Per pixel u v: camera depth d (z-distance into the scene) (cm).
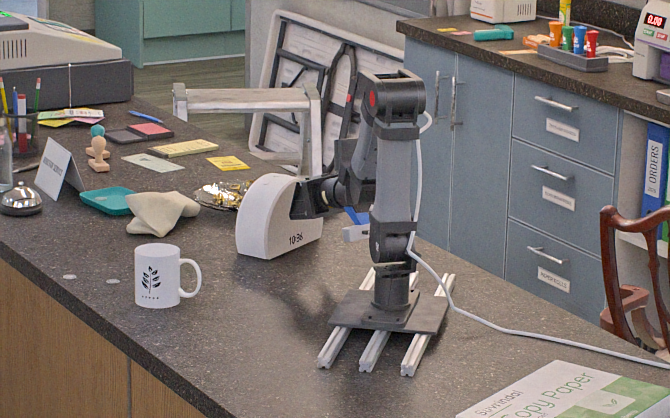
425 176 618.4
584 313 553.3
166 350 319.5
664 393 292.6
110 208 391.8
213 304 342.2
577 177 547.6
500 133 578.3
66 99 479.5
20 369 385.8
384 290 330.2
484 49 574.6
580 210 548.5
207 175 424.4
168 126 466.1
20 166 427.7
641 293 437.9
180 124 468.3
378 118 324.2
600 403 288.1
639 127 529.7
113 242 375.8
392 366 315.1
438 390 305.4
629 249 540.0
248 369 312.2
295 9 787.3
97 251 370.0
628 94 521.2
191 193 410.3
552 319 339.1
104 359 345.8
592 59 545.9
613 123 529.9
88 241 376.0
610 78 540.1
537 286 572.0
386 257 329.8
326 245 377.3
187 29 963.8
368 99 324.3
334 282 355.7
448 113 601.7
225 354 318.4
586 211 546.0
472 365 316.4
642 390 293.6
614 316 414.2
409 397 302.3
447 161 605.9
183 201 386.2
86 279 353.8
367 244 378.6
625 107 519.6
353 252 373.4
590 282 548.9
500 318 338.9
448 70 598.5
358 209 348.4
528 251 573.7
